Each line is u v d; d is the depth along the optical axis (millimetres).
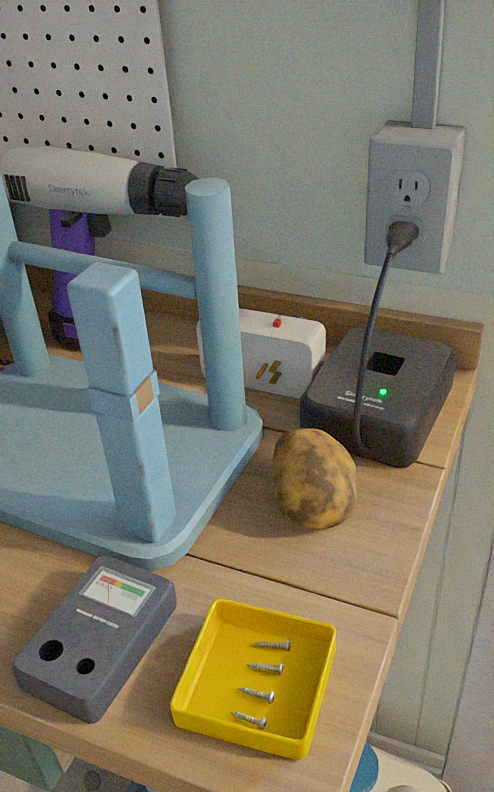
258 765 464
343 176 704
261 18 650
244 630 536
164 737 482
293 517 583
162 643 535
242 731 462
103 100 729
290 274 785
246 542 601
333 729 479
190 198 546
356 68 644
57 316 801
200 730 477
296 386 723
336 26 630
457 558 930
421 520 607
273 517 619
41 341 739
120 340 465
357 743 472
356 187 706
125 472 537
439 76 616
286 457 603
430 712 1139
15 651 537
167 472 561
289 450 606
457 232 693
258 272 799
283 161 719
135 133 737
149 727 488
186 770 465
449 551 928
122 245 849
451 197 630
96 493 621
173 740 480
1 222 656
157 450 539
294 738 474
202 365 755
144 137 735
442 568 954
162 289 616
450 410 707
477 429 808
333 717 485
